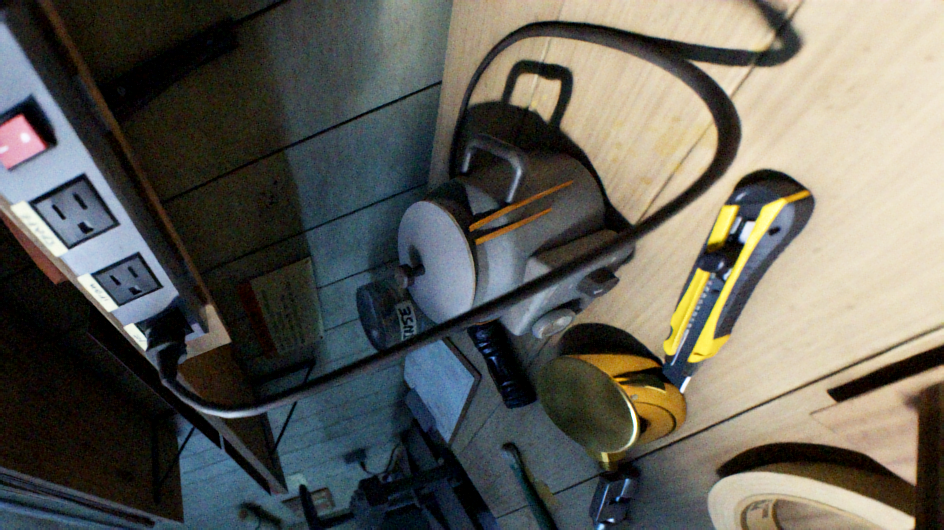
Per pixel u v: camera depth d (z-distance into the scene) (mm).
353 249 567
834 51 131
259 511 2008
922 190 124
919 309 133
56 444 503
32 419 474
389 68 366
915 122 120
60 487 487
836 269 151
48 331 571
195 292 243
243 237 507
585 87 228
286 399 156
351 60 353
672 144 194
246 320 655
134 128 364
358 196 489
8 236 427
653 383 241
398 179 479
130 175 175
